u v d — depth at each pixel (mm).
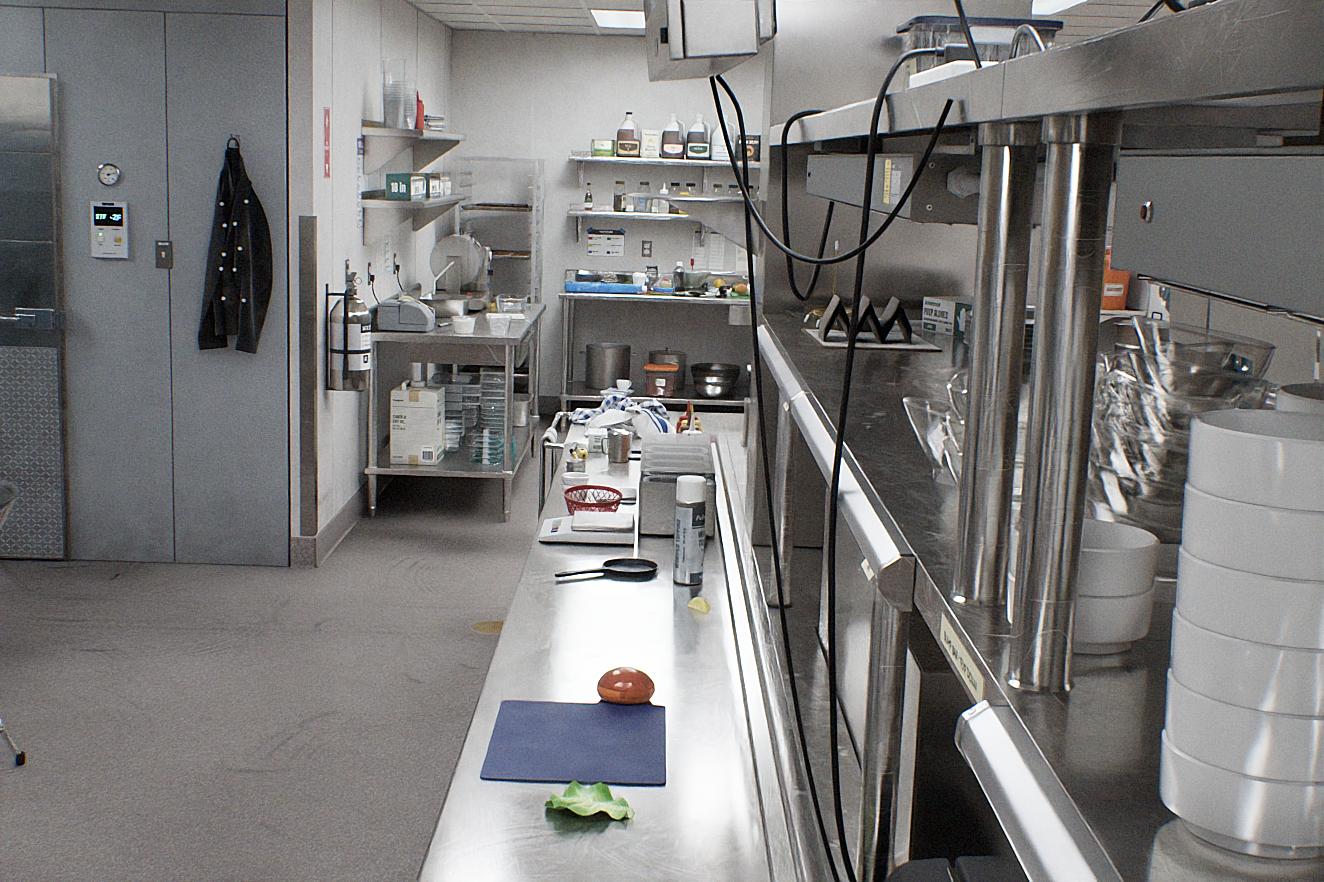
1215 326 2340
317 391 6918
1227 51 677
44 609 6236
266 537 6967
